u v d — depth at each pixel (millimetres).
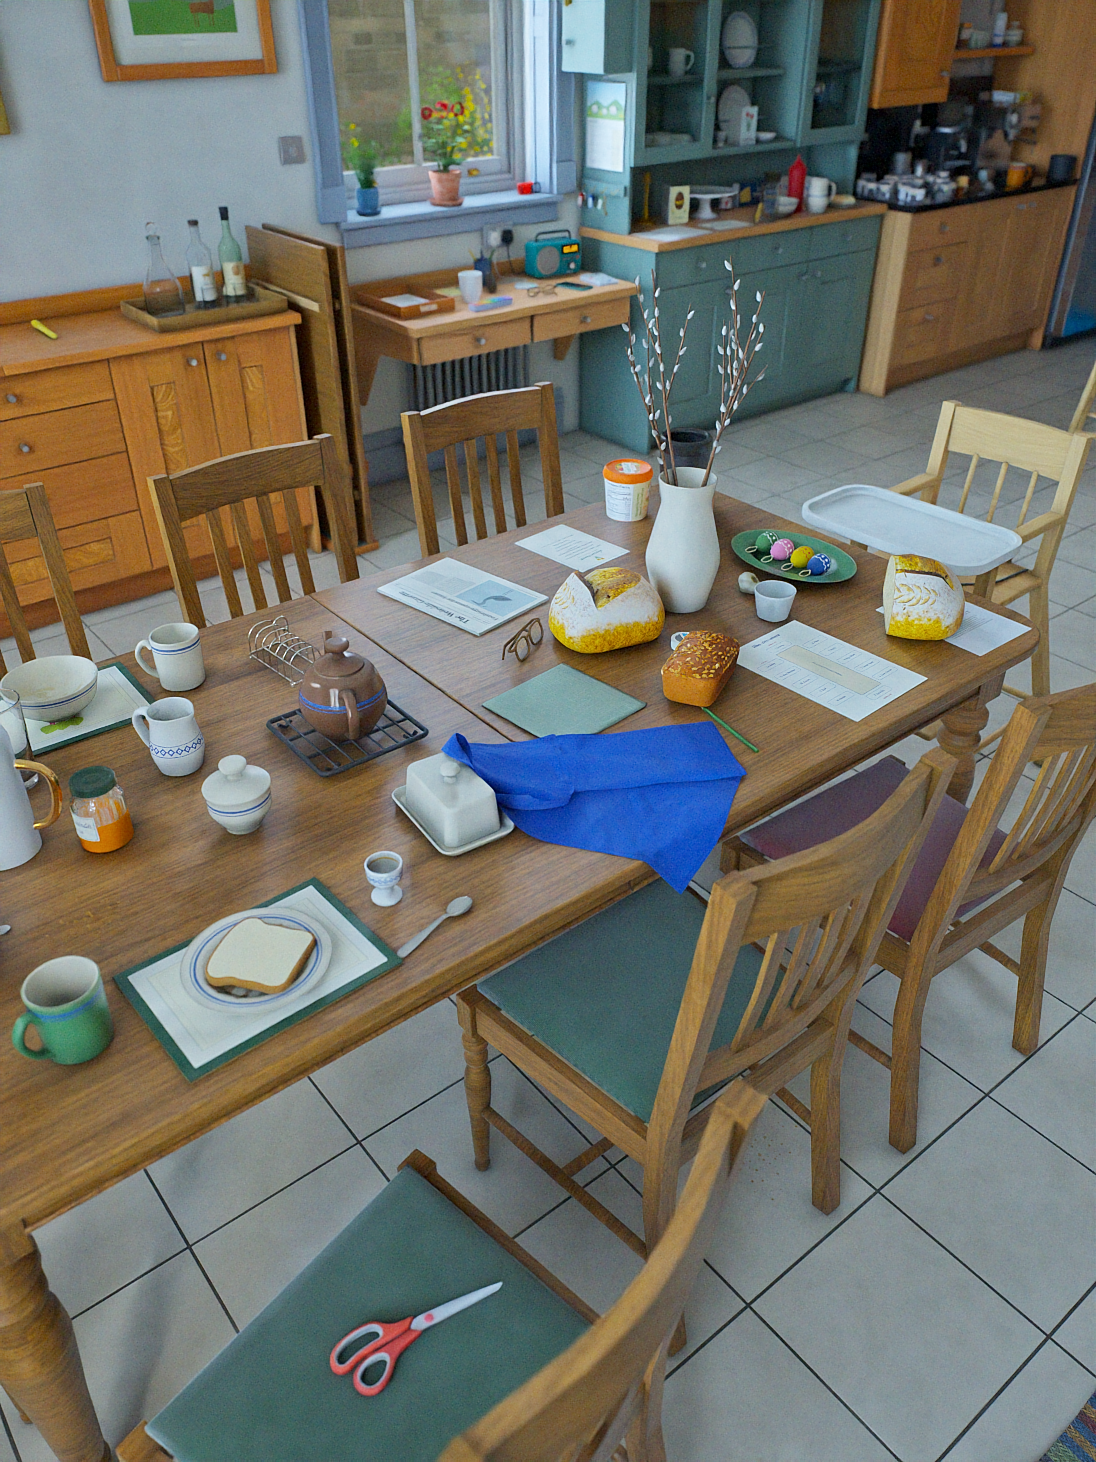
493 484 2828
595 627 2049
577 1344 829
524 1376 1291
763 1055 1557
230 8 3715
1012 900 2006
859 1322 1819
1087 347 6636
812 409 5698
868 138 5825
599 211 4851
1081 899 2653
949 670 2039
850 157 5440
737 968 1823
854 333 5703
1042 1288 1865
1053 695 1577
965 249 5748
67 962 1315
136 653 1969
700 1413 1705
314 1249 1929
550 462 2867
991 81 6235
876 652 2095
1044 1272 1888
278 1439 1237
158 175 3811
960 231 5659
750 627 2179
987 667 2047
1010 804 2960
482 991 1818
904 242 5444
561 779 1758
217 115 3846
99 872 1586
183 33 3661
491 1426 782
